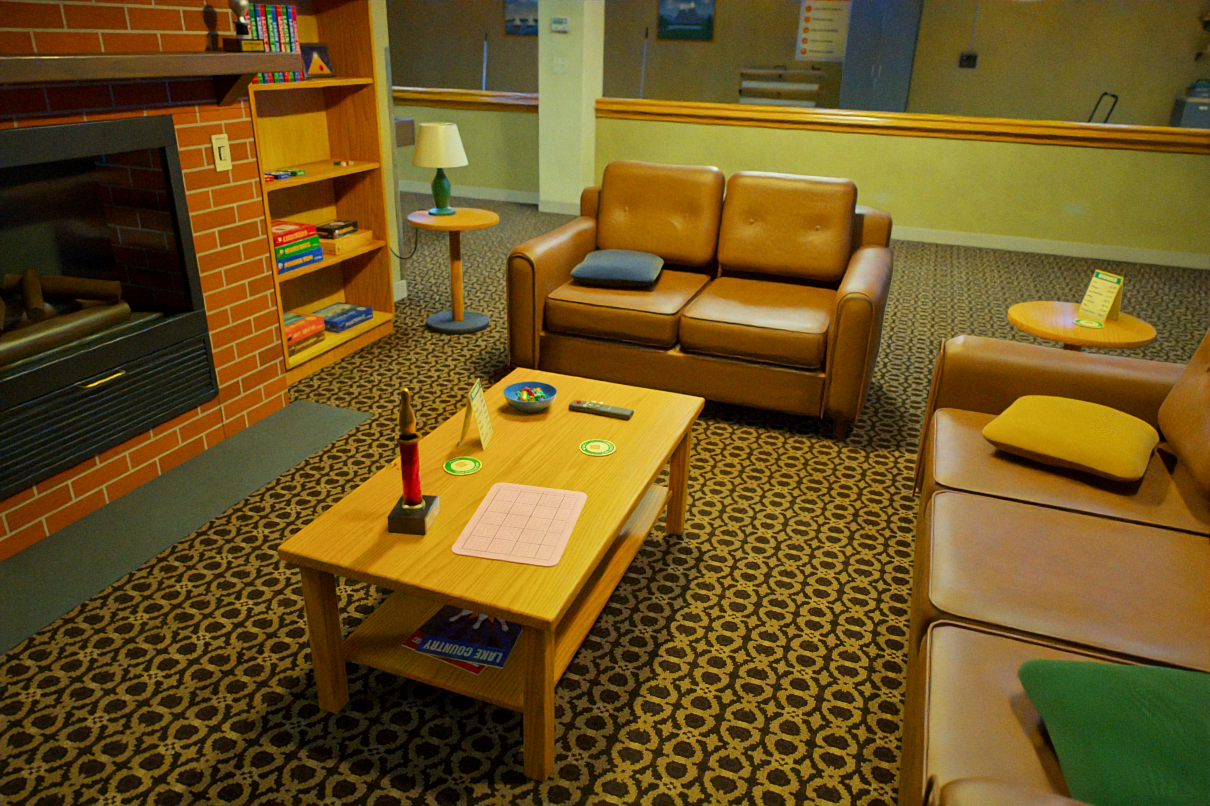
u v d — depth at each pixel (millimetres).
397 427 3204
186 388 2848
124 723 1817
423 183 7800
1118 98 10370
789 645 2108
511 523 1782
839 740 1825
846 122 6307
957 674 1390
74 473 2508
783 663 2046
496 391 2443
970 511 1869
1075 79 10453
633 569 2391
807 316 3146
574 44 6557
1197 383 2050
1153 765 1098
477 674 1766
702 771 1739
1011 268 5755
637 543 2244
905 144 6262
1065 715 1205
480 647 1834
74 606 2167
